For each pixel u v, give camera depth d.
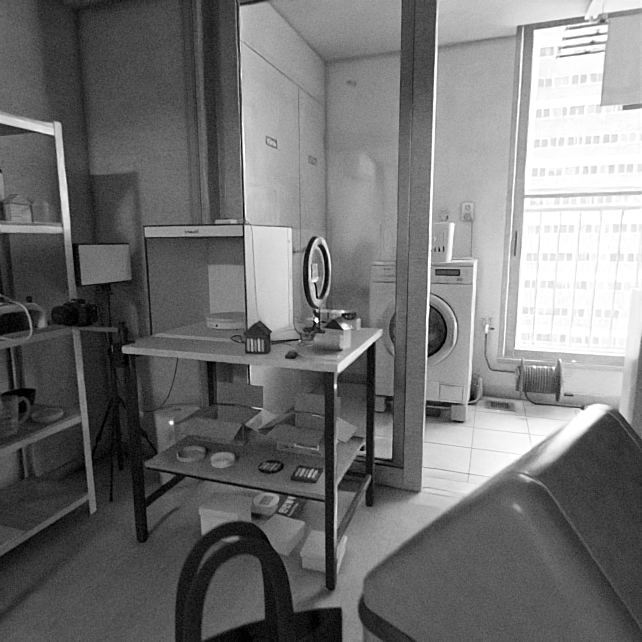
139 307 2.307
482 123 3.091
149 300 1.737
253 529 0.879
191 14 1.970
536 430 2.746
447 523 0.512
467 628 0.498
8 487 1.940
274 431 1.759
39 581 1.543
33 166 1.999
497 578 0.466
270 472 1.623
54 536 1.779
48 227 1.676
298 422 1.943
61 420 1.771
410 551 0.549
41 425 1.723
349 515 1.649
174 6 1.996
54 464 2.173
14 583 1.534
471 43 3.039
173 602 1.450
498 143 3.078
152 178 2.167
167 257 1.821
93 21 2.140
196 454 1.767
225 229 1.584
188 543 1.733
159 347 1.565
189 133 2.057
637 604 0.438
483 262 3.224
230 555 0.799
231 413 2.058
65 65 2.120
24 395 1.821
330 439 1.410
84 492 1.897
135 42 2.085
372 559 1.640
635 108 2.416
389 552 1.677
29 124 1.588
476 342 3.323
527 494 0.450
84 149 2.241
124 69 2.125
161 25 2.030
